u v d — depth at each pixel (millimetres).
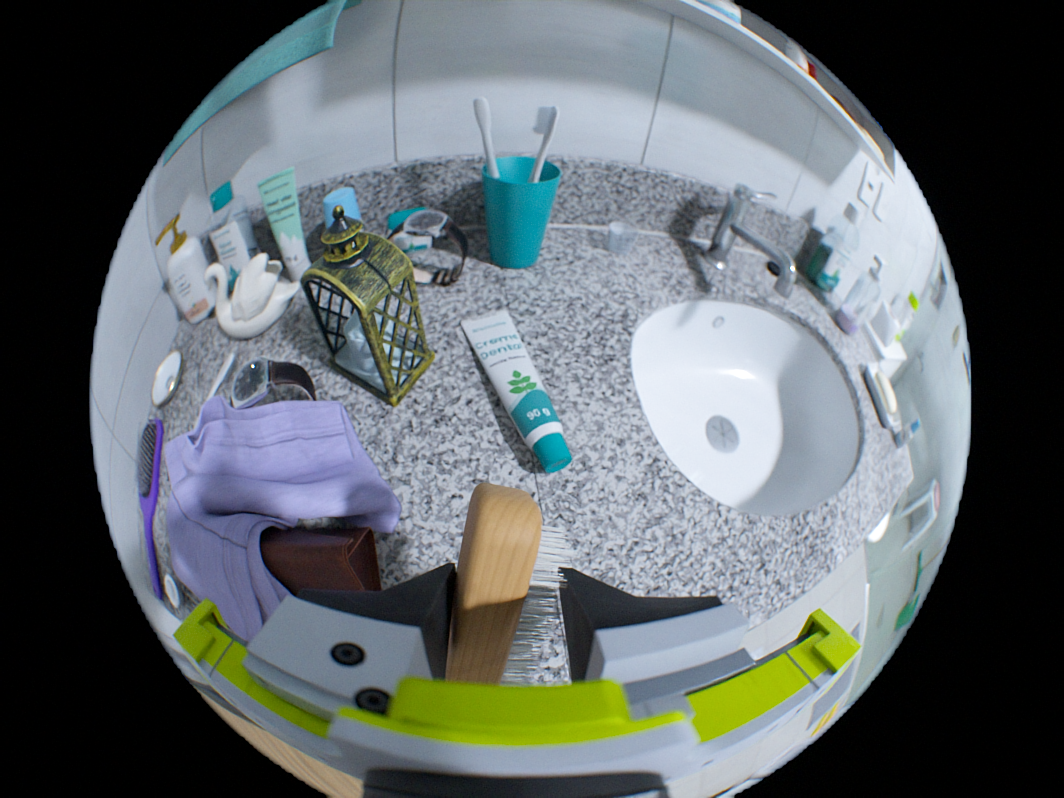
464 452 266
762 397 510
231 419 189
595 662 64
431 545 227
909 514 1069
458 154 339
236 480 174
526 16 179
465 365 306
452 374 300
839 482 319
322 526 221
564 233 425
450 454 264
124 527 116
